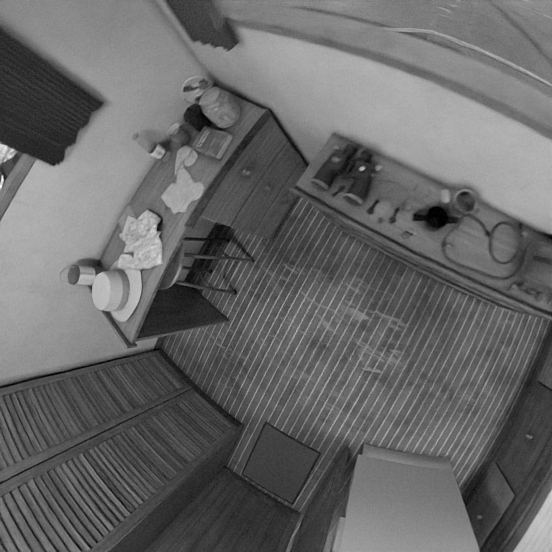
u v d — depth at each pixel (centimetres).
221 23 47.6
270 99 88.0
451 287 144.6
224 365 114.4
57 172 40.7
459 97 44.5
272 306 132.9
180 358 110.6
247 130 88.4
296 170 139.7
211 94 78.2
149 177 80.5
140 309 60.3
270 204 127.8
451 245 75.1
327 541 70.4
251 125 92.0
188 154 84.8
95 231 60.4
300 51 52.3
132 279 61.6
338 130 84.9
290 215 155.0
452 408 116.2
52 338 40.7
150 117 73.3
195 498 54.6
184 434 66.9
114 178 65.0
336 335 130.1
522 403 115.8
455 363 127.3
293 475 90.1
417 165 80.2
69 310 49.4
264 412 106.2
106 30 40.8
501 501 69.5
